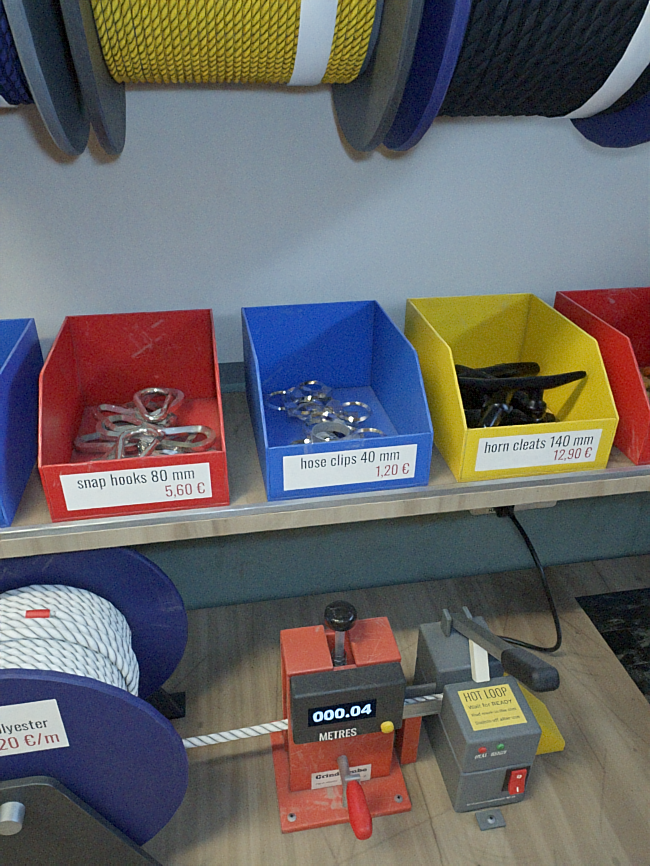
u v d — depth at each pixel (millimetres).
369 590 1073
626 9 448
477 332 856
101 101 431
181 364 805
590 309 869
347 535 1020
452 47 423
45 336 784
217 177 730
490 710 723
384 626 723
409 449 652
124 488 615
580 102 532
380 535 1032
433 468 708
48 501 608
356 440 635
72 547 616
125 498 620
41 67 401
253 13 436
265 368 827
